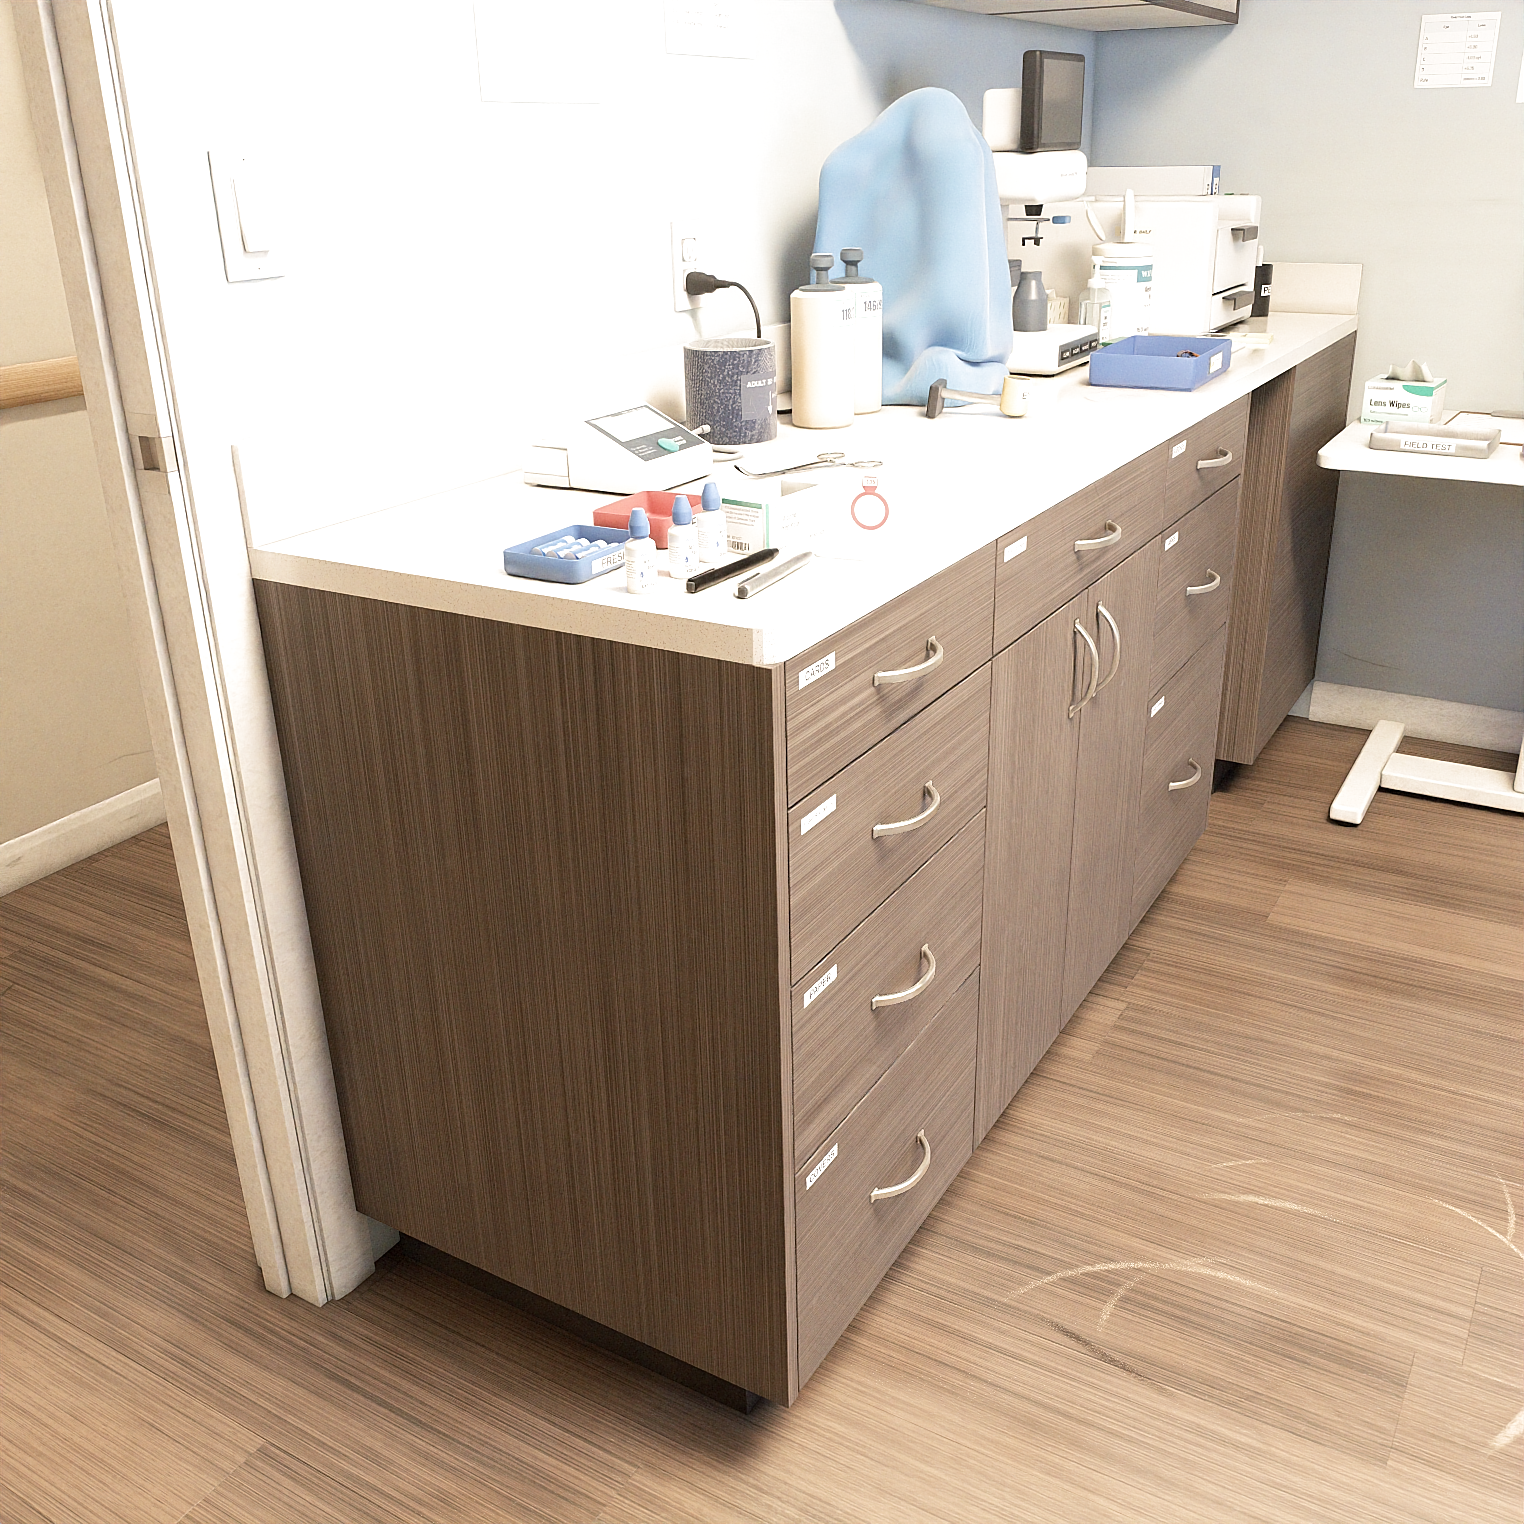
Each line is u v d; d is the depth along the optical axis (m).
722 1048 1.302
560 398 1.751
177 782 1.465
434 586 1.290
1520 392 2.903
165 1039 2.235
